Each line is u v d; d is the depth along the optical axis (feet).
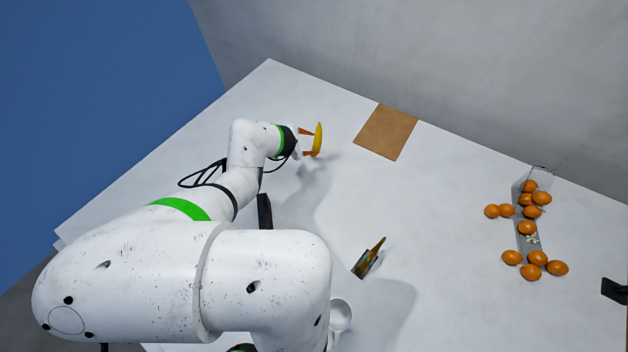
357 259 2.586
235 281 0.670
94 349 4.525
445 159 3.219
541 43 2.518
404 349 2.172
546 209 2.818
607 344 2.150
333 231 2.753
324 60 4.279
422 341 2.198
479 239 2.660
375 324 2.276
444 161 3.203
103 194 3.087
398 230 2.738
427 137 3.421
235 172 1.877
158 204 1.009
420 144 3.360
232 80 6.548
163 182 3.155
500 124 3.389
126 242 0.715
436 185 3.021
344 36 3.713
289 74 4.235
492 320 2.267
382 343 2.199
